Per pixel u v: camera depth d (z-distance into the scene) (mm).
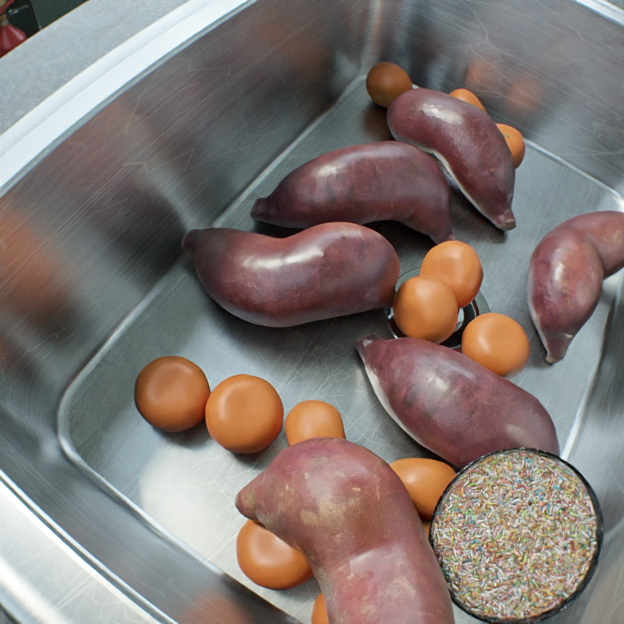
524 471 271
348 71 534
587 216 402
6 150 252
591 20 392
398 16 503
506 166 426
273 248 351
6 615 147
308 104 493
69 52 304
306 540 249
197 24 317
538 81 471
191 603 196
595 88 438
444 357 319
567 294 355
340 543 238
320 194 392
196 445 353
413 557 231
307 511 248
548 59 447
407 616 200
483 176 428
